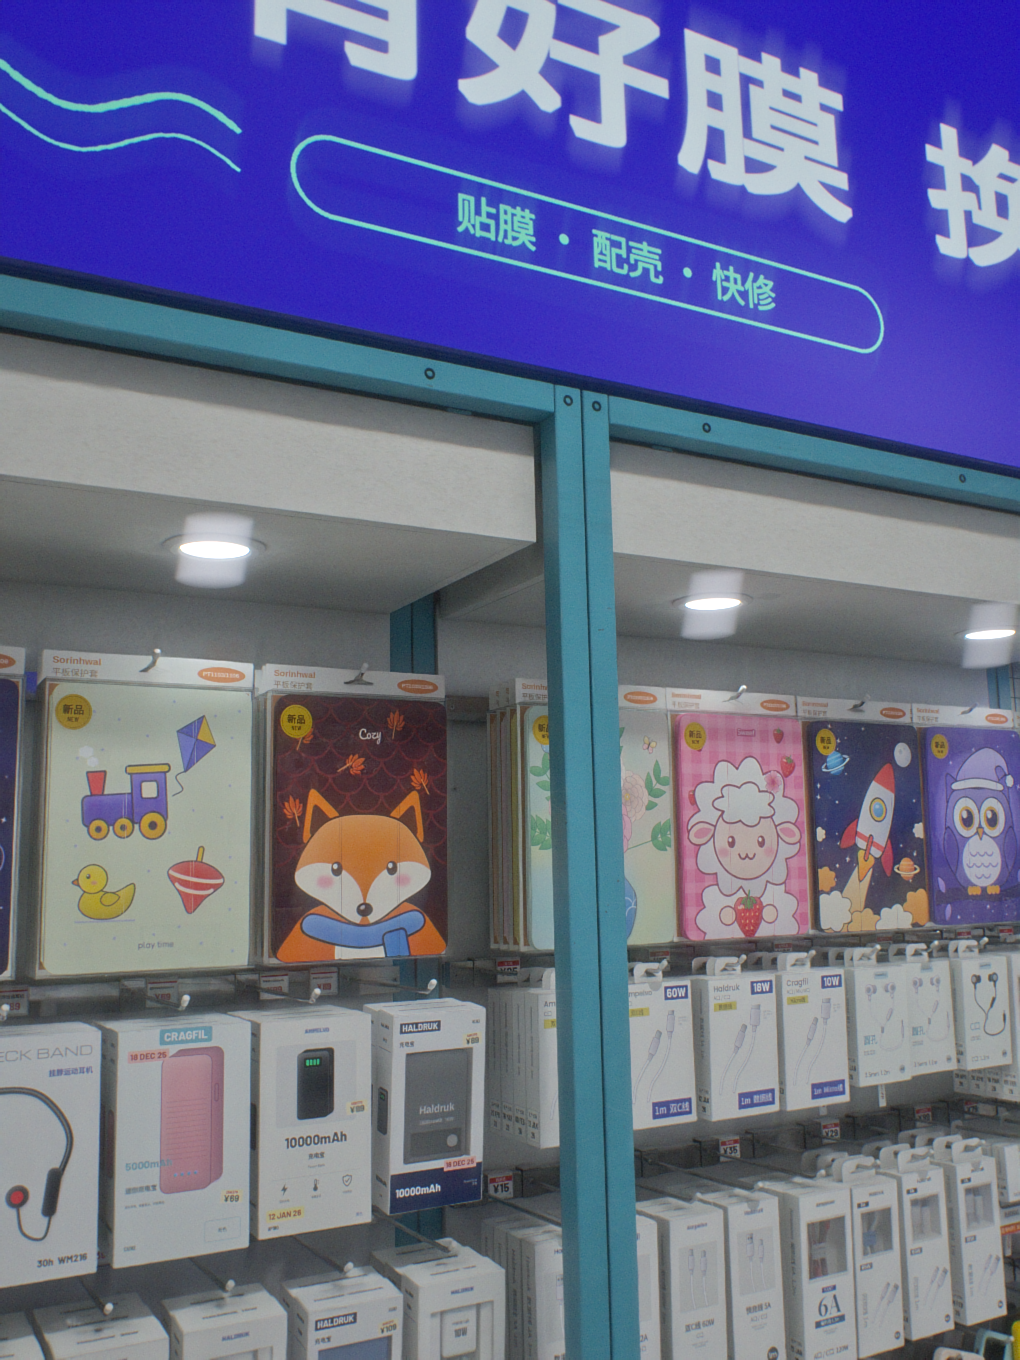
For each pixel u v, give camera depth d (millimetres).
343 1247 1311
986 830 1600
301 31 1053
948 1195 1475
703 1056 1319
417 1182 1111
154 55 984
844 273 1343
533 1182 1395
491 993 1293
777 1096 1346
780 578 1304
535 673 1531
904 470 1348
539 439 1197
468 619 1481
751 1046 1337
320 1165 1074
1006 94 1538
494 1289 1117
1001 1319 1525
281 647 1373
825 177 1351
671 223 1230
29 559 1159
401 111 1092
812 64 1367
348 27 1077
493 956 1447
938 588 1398
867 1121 1657
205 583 1270
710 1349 1258
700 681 1656
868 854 1492
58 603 1262
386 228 1067
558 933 1077
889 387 1352
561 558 1110
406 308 1065
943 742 1573
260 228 1008
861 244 1364
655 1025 1294
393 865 1206
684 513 1231
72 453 943
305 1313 1038
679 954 1549
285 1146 1061
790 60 1351
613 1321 1027
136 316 948
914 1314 1406
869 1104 1696
